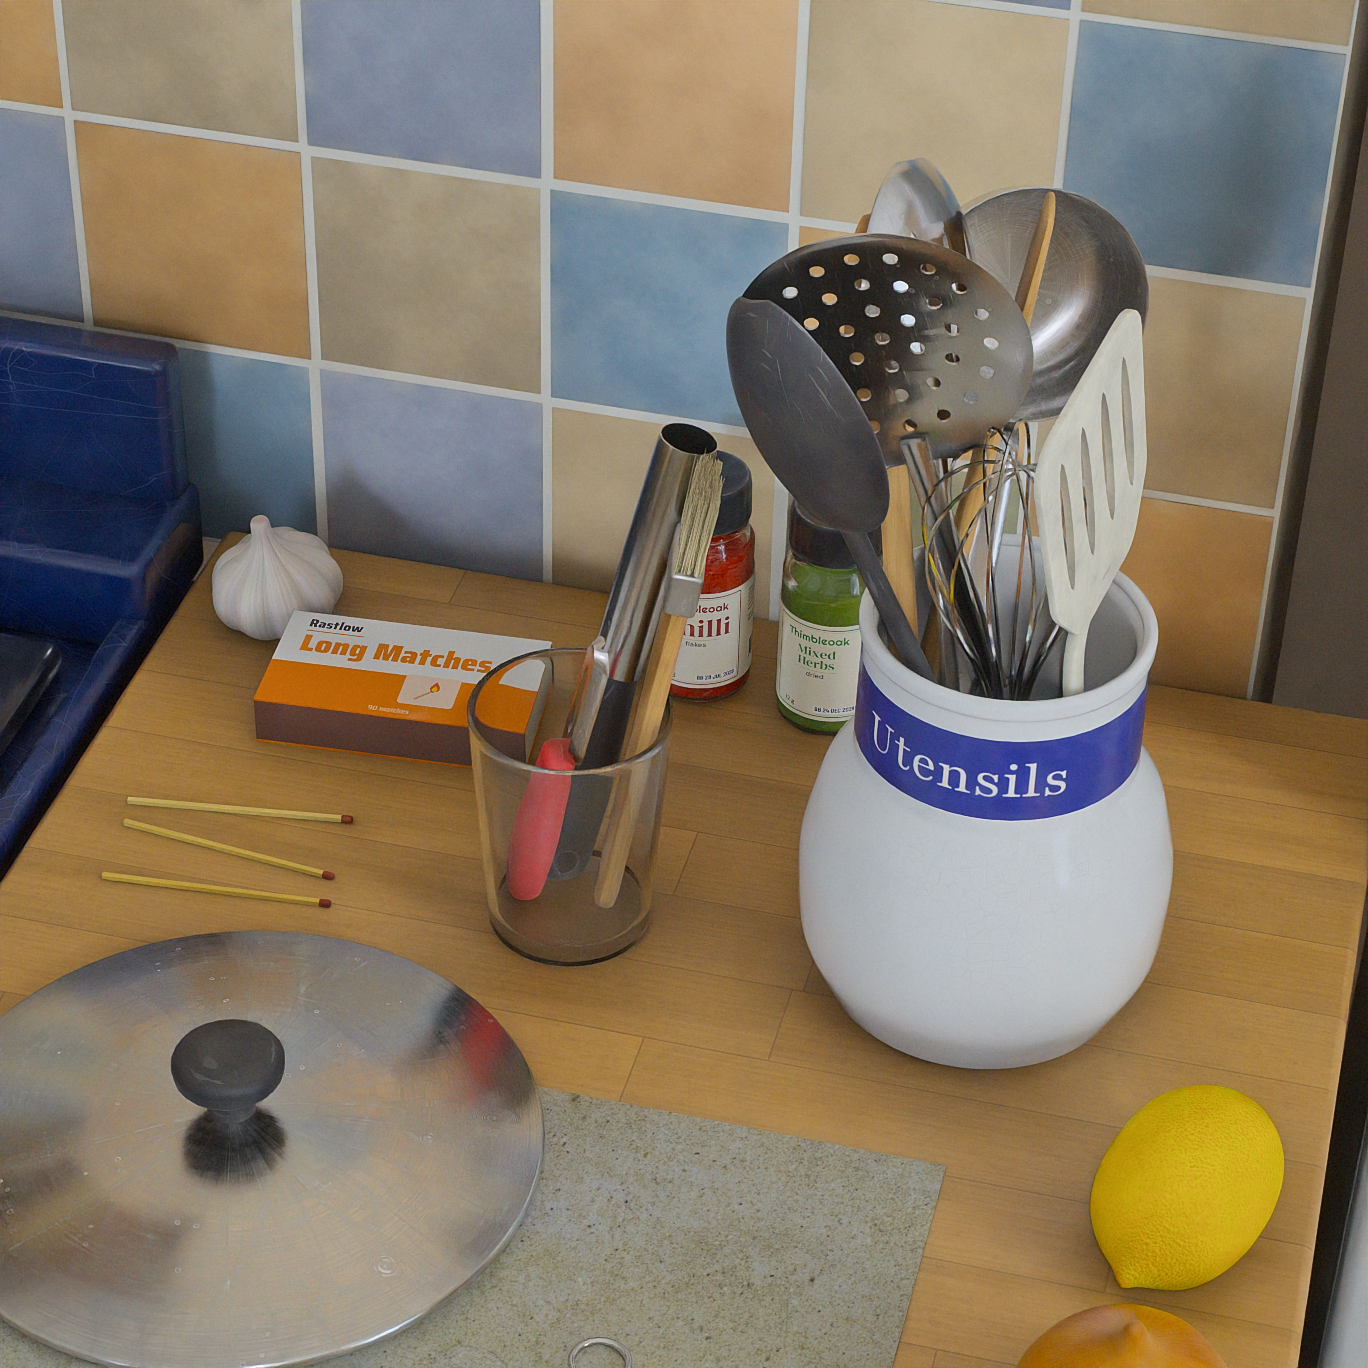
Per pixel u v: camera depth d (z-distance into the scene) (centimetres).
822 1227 116.6
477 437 143.7
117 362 142.2
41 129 139.9
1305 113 125.5
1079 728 114.5
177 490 145.9
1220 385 133.2
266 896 129.6
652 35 130.5
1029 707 113.2
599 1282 114.3
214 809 133.9
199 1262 112.1
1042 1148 120.0
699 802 135.1
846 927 120.2
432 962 127.1
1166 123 127.2
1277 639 181.9
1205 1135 112.8
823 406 107.9
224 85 136.5
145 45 136.3
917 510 140.3
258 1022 121.0
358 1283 112.1
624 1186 117.9
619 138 133.5
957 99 128.7
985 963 118.0
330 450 146.0
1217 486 136.0
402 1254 113.1
